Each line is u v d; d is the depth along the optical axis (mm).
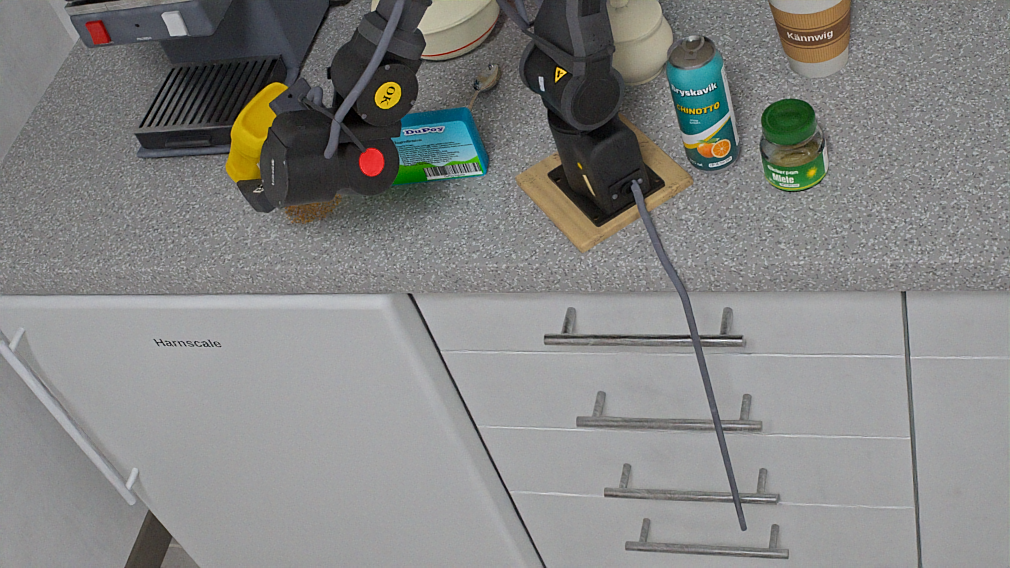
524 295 1352
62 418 1628
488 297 1369
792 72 1320
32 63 2001
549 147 1349
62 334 1552
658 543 1608
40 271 1459
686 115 1205
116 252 1440
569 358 1417
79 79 1698
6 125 1948
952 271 1120
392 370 1441
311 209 1391
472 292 1302
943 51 1279
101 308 1487
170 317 1466
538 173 1311
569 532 1710
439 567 1786
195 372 1544
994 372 1271
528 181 1308
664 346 1291
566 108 1158
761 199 1220
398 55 1060
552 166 1312
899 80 1270
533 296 1350
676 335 1285
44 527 2023
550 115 1224
